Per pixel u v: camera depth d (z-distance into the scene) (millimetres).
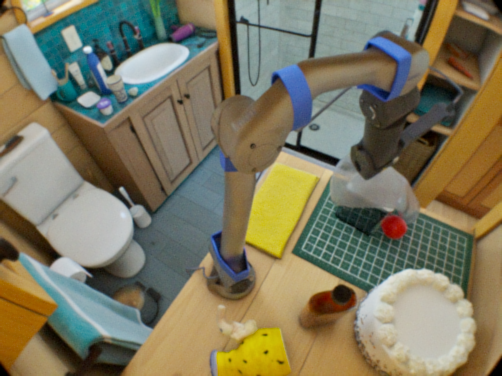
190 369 528
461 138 1217
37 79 1113
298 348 547
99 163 1663
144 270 1580
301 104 263
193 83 1589
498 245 560
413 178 1687
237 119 271
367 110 393
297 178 816
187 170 1903
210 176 2014
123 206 1328
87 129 1316
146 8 1542
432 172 1449
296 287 628
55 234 1231
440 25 950
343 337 555
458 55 1204
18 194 1154
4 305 241
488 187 1470
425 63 303
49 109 1301
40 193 1261
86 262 1144
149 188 1644
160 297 1443
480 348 446
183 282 1530
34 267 554
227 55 1642
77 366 481
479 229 662
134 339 635
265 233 707
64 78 1250
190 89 1591
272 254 673
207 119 1869
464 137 1204
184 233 1725
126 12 1439
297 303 605
